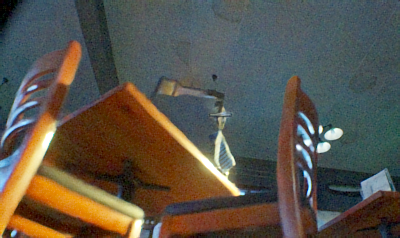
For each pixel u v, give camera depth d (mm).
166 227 658
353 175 5291
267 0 2481
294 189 555
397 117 3868
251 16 2640
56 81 592
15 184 451
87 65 3225
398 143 4467
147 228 3713
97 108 731
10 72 3262
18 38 2782
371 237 1898
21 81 3438
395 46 2797
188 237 742
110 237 748
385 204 1300
